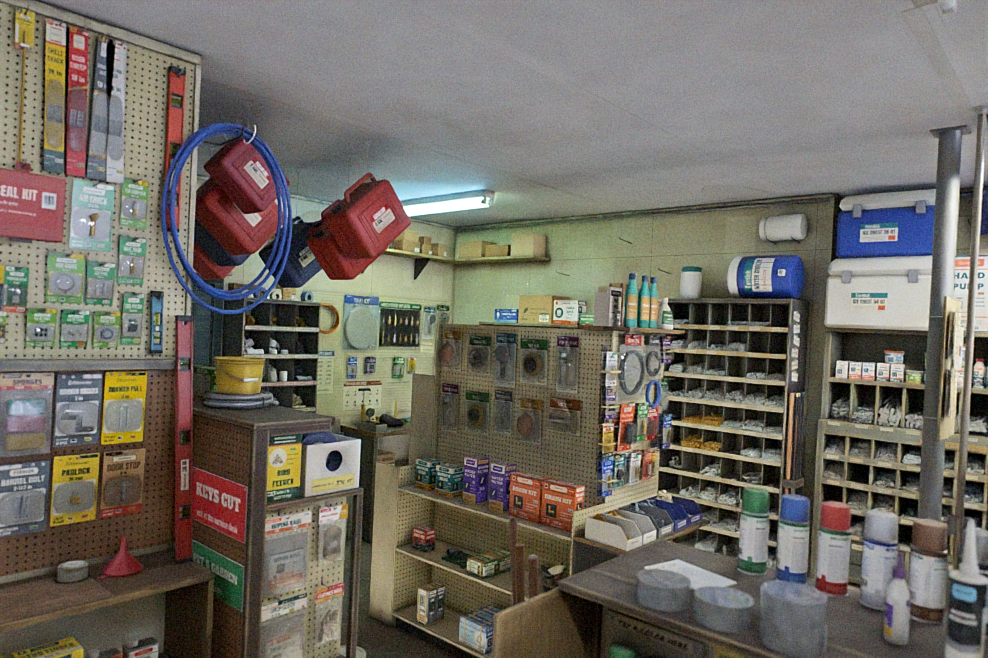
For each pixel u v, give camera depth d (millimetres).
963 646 1068
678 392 4981
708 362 4812
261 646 2414
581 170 4211
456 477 3886
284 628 2475
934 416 3101
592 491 3519
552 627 1563
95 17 2336
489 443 3999
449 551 3983
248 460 2389
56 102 2261
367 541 5624
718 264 5029
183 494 2520
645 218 5438
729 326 4606
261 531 2366
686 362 5086
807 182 4247
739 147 3546
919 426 4108
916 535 1450
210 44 2522
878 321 4131
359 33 2365
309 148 3984
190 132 2618
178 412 2516
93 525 2423
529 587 1718
